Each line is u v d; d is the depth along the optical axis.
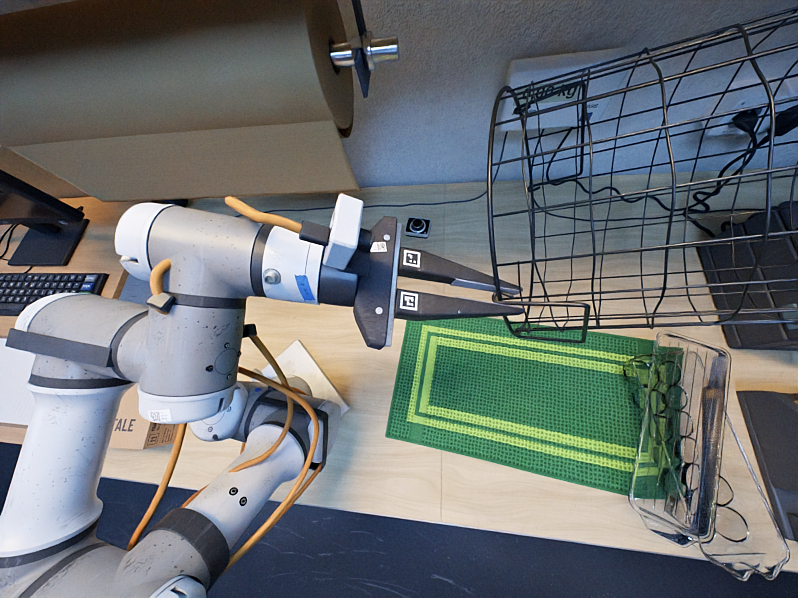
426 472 0.533
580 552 1.126
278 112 0.364
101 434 0.230
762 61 0.454
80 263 0.814
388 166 0.719
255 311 0.702
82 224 0.851
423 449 0.546
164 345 0.187
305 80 0.325
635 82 0.495
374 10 0.422
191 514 0.249
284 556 1.264
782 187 0.617
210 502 0.268
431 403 0.569
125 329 0.200
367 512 0.525
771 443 0.448
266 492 0.312
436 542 1.203
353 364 0.622
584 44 0.447
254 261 0.195
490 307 0.251
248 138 0.412
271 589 1.231
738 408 0.497
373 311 0.217
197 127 0.396
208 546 0.238
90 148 0.448
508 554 1.156
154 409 0.189
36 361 0.207
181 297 0.188
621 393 0.528
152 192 0.549
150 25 0.315
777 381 0.502
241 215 0.812
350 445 0.567
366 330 0.212
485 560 1.160
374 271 0.228
